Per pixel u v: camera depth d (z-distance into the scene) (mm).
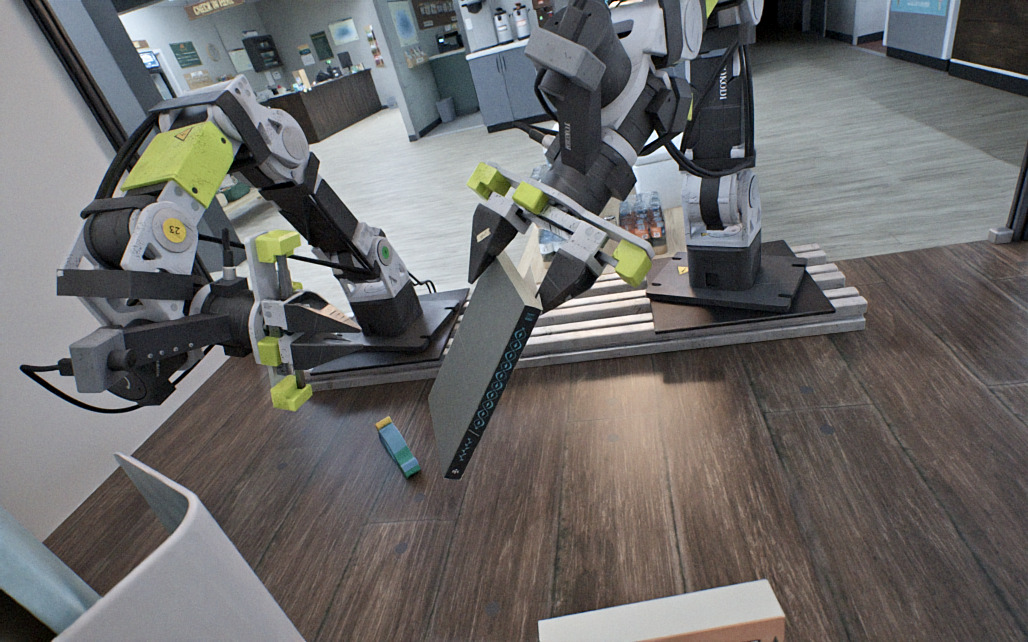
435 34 8443
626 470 535
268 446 715
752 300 643
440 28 8693
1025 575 371
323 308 451
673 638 227
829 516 442
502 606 442
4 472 625
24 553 174
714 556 436
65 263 424
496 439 620
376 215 4467
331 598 488
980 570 380
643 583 431
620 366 683
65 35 743
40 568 175
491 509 533
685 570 432
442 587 470
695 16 405
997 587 369
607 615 241
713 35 539
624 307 733
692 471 515
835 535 427
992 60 3533
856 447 494
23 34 708
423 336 765
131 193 461
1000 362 541
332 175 6578
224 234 462
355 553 526
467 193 4386
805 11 7453
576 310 752
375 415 718
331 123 10246
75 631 158
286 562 536
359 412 733
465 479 577
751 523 453
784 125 3933
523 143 5549
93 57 3358
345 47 11789
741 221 638
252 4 11569
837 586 394
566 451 577
